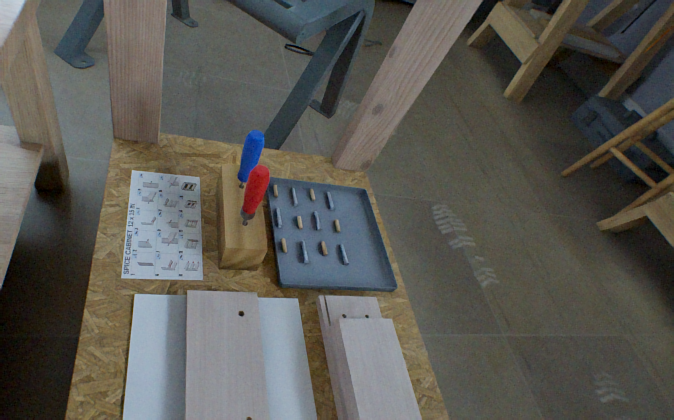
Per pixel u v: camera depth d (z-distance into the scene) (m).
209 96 1.202
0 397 0.615
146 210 0.689
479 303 1.023
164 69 1.216
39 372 0.650
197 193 0.744
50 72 1.065
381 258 0.780
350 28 0.909
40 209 0.821
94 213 0.852
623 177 1.673
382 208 1.131
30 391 0.631
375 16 1.944
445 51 0.681
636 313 1.183
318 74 0.953
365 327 0.615
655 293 1.270
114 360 0.534
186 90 1.187
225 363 0.553
